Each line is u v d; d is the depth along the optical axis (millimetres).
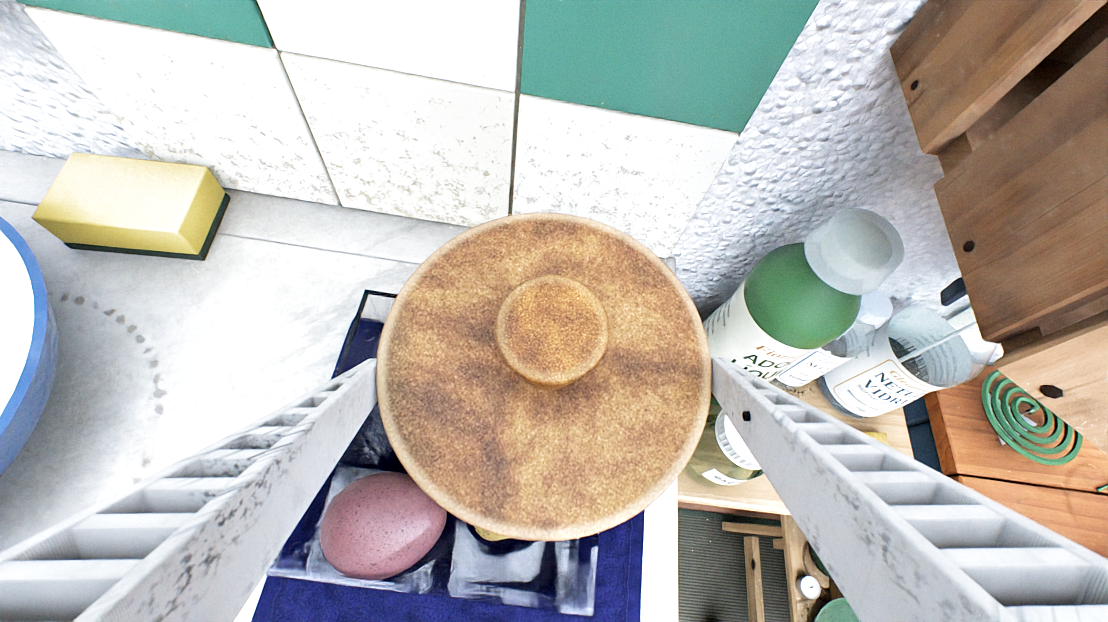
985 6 209
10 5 304
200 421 346
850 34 269
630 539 344
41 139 413
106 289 379
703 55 277
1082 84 166
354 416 128
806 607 911
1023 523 73
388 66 304
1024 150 183
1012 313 178
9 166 415
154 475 84
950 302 391
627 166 358
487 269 155
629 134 332
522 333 118
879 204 382
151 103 350
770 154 349
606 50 280
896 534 71
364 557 265
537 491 134
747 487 494
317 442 107
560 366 115
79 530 71
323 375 371
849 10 258
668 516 358
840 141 333
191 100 344
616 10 260
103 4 286
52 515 311
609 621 320
